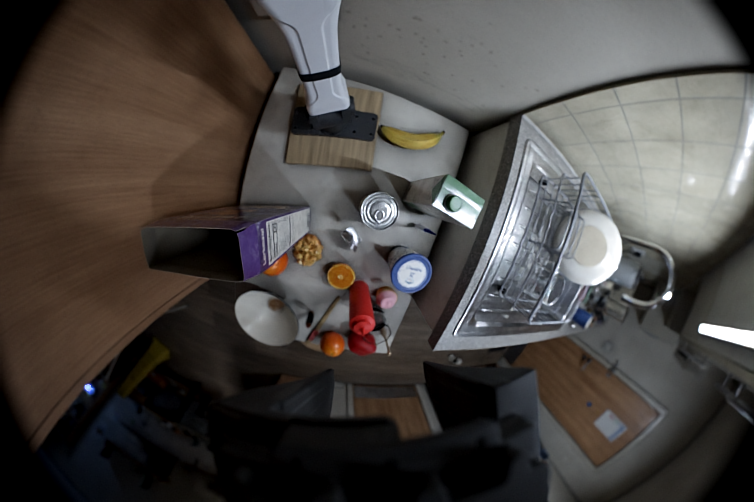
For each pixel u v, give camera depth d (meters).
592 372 0.875
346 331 0.534
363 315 0.341
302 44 0.088
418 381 1.850
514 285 0.392
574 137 0.221
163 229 0.144
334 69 0.133
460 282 0.380
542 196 0.332
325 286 0.477
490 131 0.365
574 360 1.130
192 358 1.235
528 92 0.202
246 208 0.275
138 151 0.088
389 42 0.206
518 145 0.281
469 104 0.326
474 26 0.125
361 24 0.169
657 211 0.152
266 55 0.246
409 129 0.395
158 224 0.116
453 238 0.451
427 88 0.323
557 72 0.125
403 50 0.221
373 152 0.384
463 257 0.393
